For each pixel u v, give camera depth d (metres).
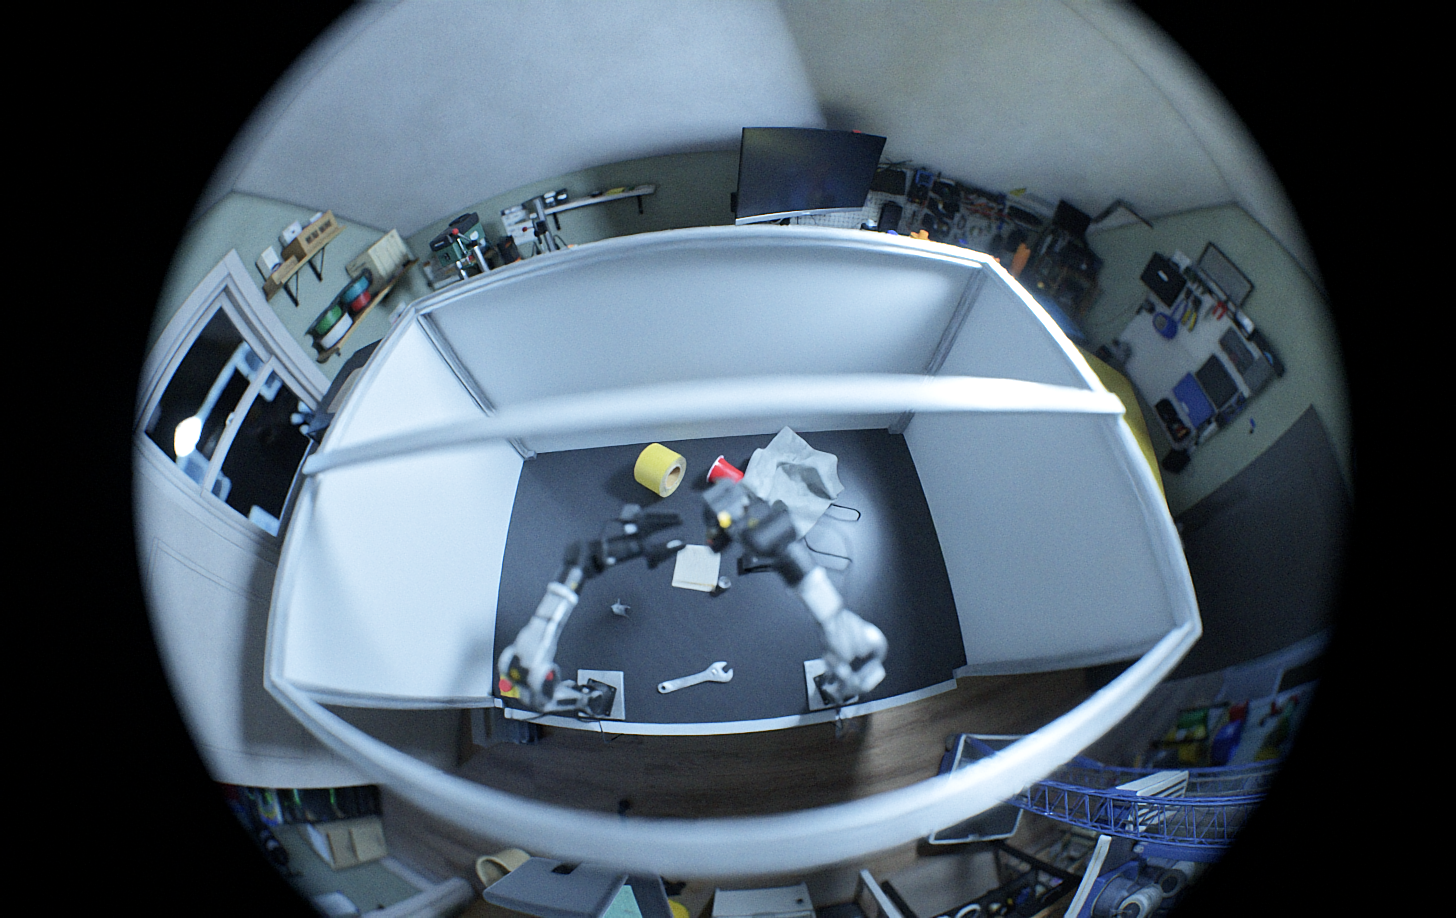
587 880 0.529
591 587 0.961
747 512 0.639
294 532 0.256
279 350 0.485
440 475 0.725
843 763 1.323
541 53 0.393
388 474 0.535
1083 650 0.422
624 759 1.324
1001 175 0.999
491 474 0.973
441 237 0.755
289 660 0.188
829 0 0.313
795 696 0.818
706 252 0.644
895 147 1.017
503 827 0.149
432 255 1.229
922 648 0.867
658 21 0.388
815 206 1.076
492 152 0.776
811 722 0.782
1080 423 0.469
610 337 0.810
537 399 0.959
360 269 0.783
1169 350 0.854
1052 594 0.543
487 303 0.641
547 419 0.328
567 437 1.142
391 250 0.877
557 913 0.342
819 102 0.792
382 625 0.450
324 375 0.764
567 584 0.581
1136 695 0.174
